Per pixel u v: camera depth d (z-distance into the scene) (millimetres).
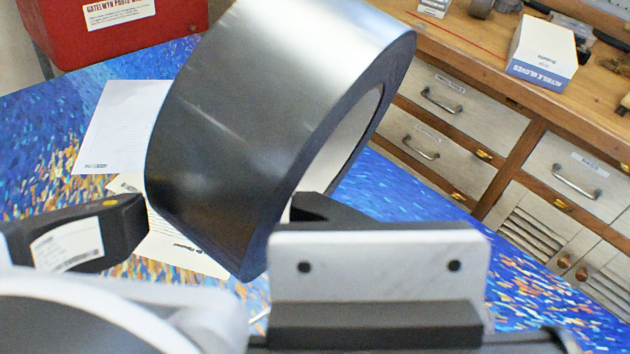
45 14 879
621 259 806
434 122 1011
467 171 1005
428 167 1094
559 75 745
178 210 136
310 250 72
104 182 585
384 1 997
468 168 999
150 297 57
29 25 1048
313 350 69
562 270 927
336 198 626
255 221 118
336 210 121
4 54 1208
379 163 700
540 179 869
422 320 68
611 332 512
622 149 686
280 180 112
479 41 898
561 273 932
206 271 503
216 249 137
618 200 761
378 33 123
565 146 795
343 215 115
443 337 68
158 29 1123
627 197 745
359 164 691
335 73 113
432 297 75
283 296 75
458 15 1005
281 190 117
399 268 73
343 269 73
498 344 70
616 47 1036
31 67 1300
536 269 576
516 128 858
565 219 866
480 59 826
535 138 836
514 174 912
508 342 70
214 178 119
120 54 1081
